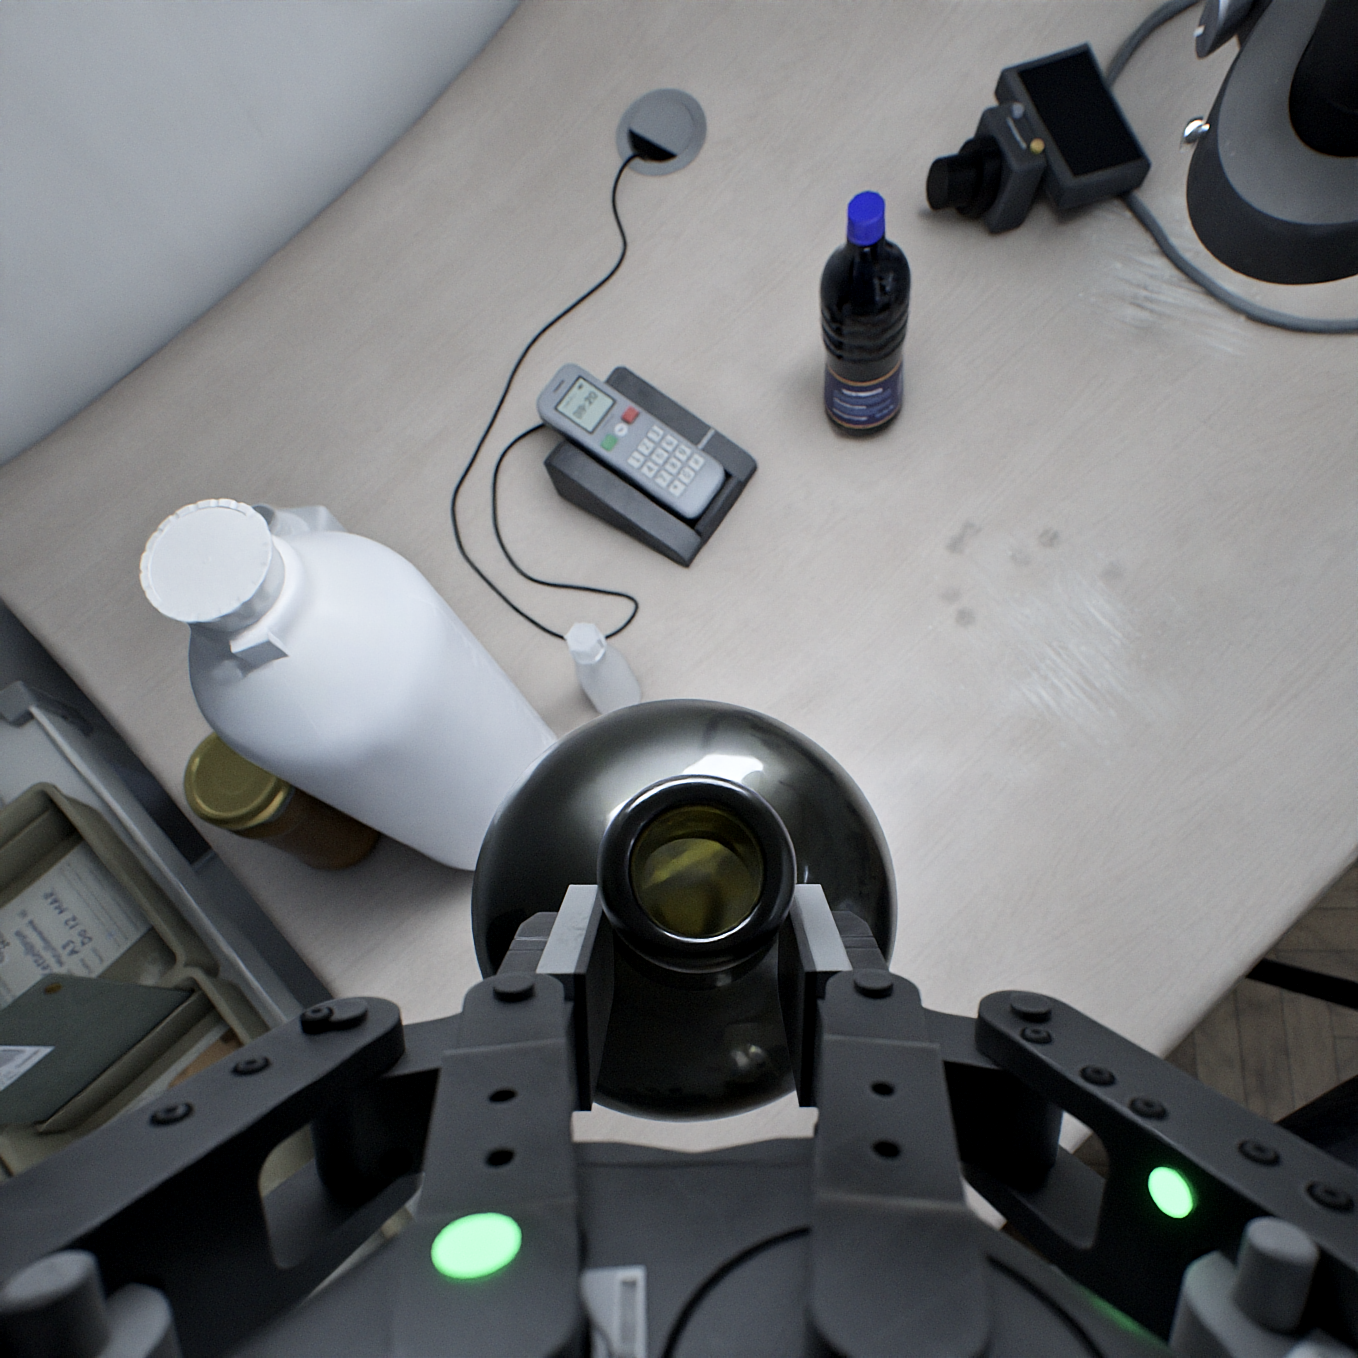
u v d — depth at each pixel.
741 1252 0.072
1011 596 0.657
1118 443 0.674
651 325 0.754
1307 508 0.644
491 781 0.540
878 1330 0.055
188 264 0.790
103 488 0.784
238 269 0.813
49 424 0.801
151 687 0.732
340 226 0.819
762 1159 0.084
